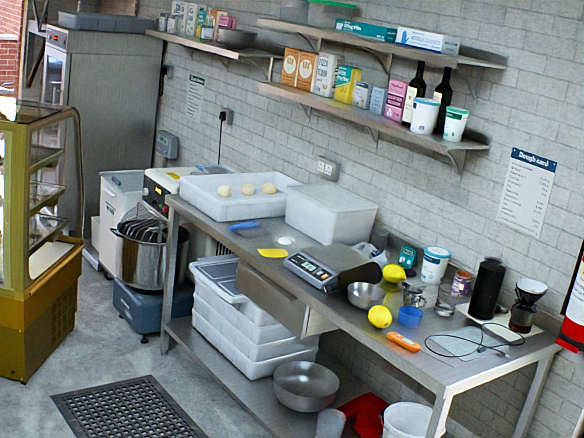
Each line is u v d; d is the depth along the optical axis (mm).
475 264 2696
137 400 3132
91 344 3560
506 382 2601
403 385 3076
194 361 3573
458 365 2082
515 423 2572
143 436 2880
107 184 4026
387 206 3079
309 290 2477
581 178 2276
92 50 4359
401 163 2986
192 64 4410
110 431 2880
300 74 3279
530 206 2459
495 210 2596
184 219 3540
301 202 3044
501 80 2517
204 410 3162
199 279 3412
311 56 3206
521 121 2462
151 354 3569
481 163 2633
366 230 3026
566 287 2358
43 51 5156
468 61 2347
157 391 3232
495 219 2600
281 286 2581
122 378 3304
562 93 2306
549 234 2403
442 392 1961
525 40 2408
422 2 2797
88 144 4580
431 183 2855
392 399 3141
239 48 3641
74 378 3227
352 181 3255
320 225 2952
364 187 3191
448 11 2690
